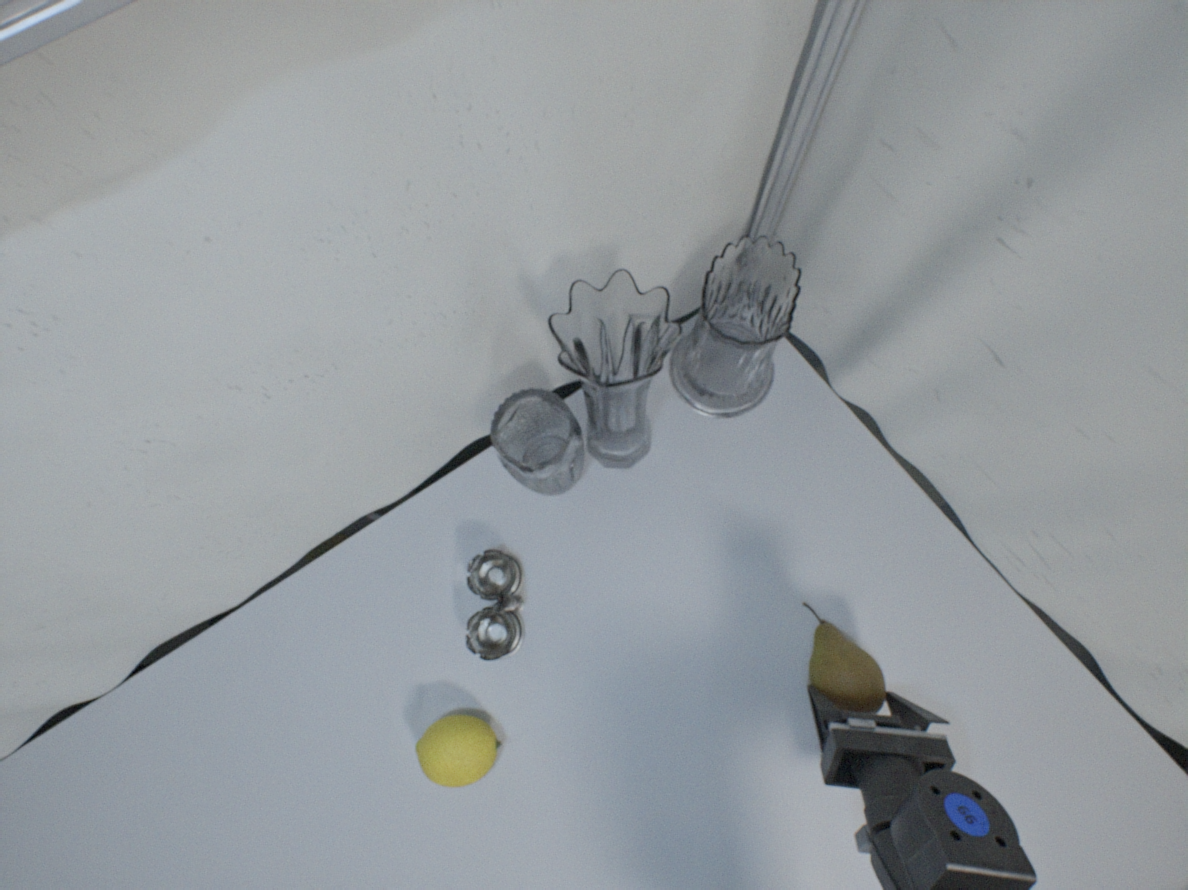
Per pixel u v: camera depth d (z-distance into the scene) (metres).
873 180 0.501
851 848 0.585
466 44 0.296
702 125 0.458
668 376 0.765
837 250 0.593
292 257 0.345
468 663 0.674
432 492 0.743
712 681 0.645
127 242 0.282
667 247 0.603
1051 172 0.372
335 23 0.254
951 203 0.456
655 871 0.593
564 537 0.710
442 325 0.484
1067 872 0.565
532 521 0.720
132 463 0.405
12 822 0.663
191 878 0.629
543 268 0.508
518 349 0.615
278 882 0.620
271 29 0.239
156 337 0.333
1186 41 0.288
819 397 0.738
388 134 0.312
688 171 0.503
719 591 0.675
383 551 0.724
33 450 0.346
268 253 0.334
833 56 0.436
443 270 0.429
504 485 0.738
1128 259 0.367
